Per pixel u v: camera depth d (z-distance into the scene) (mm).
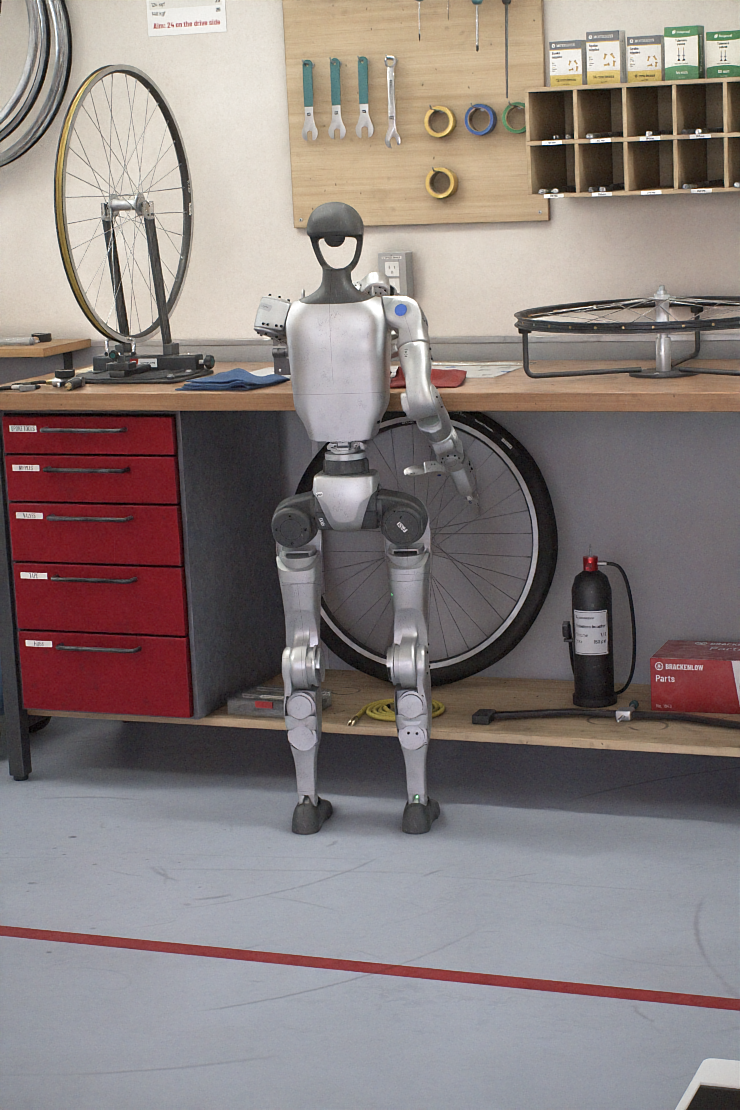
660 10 5091
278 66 5454
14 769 5373
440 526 5515
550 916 4292
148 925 4347
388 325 4678
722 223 5127
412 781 4861
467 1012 3847
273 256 5549
